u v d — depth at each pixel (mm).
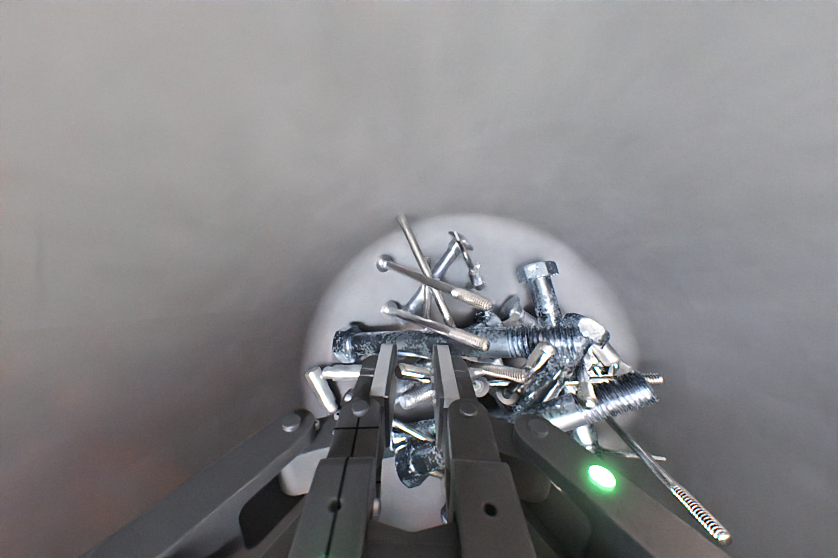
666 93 78
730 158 88
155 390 96
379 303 215
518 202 168
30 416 66
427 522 209
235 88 57
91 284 66
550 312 181
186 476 112
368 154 101
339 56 62
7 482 65
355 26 57
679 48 66
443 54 69
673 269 141
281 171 86
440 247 212
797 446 116
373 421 78
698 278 133
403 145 103
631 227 141
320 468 59
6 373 59
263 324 146
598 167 116
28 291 56
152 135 55
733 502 134
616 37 66
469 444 71
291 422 75
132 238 67
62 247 57
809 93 65
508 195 161
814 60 60
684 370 161
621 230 148
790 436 118
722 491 139
